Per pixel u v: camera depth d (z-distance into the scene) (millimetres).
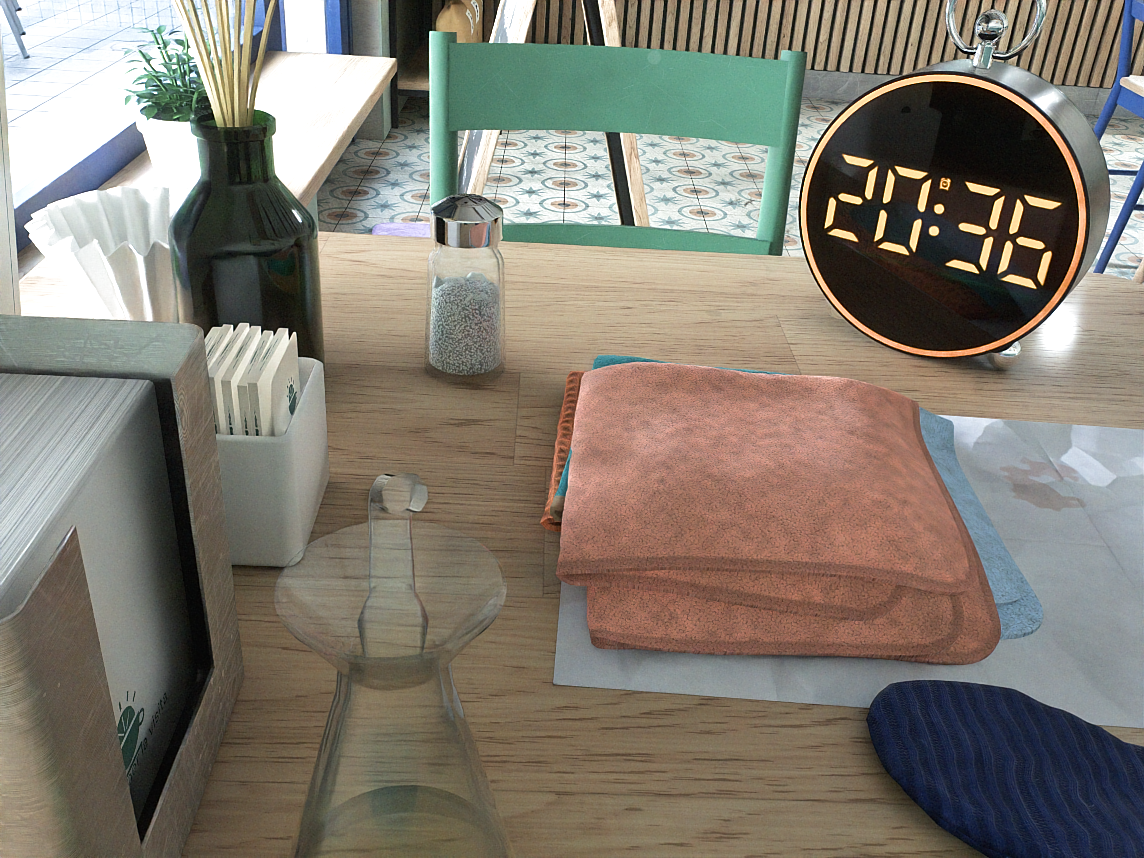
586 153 3609
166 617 313
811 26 4368
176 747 324
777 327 622
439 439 492
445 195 999
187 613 332
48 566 201
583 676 363
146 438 290
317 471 426
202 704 304
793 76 979
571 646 376
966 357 579
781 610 382
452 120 980
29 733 200
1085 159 519
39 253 1348
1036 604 408
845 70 4453
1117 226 2773
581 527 398
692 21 4361
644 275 679
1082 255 526
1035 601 410
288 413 399
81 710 219
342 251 684
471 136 2112
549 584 405
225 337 403
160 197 599
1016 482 488
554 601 397
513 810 314
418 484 459
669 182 3383
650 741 340
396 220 2938
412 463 473
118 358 297
